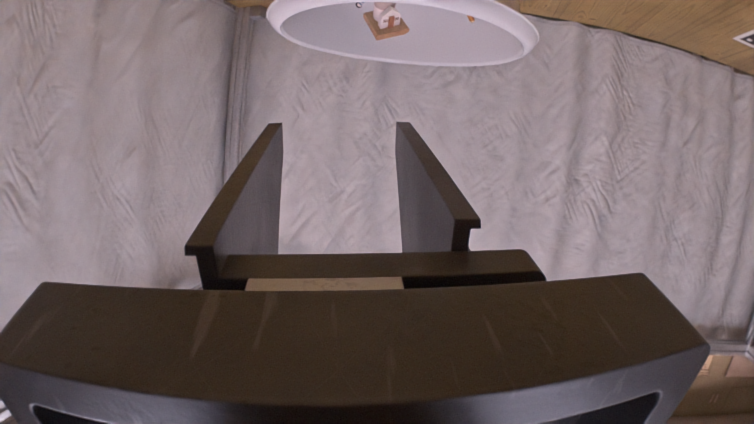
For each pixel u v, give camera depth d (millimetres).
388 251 866
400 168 122
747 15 341
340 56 813
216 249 57
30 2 331
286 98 858
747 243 638
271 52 858
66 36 419
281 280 58
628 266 728
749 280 638
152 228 698
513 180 770
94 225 550
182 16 665
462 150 790
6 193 368
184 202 791
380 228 867
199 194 828
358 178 849
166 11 625
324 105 840
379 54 689
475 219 65
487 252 66
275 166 115
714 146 626
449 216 68
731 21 387
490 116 763
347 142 855
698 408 1504
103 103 536
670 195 682
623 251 729
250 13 805
